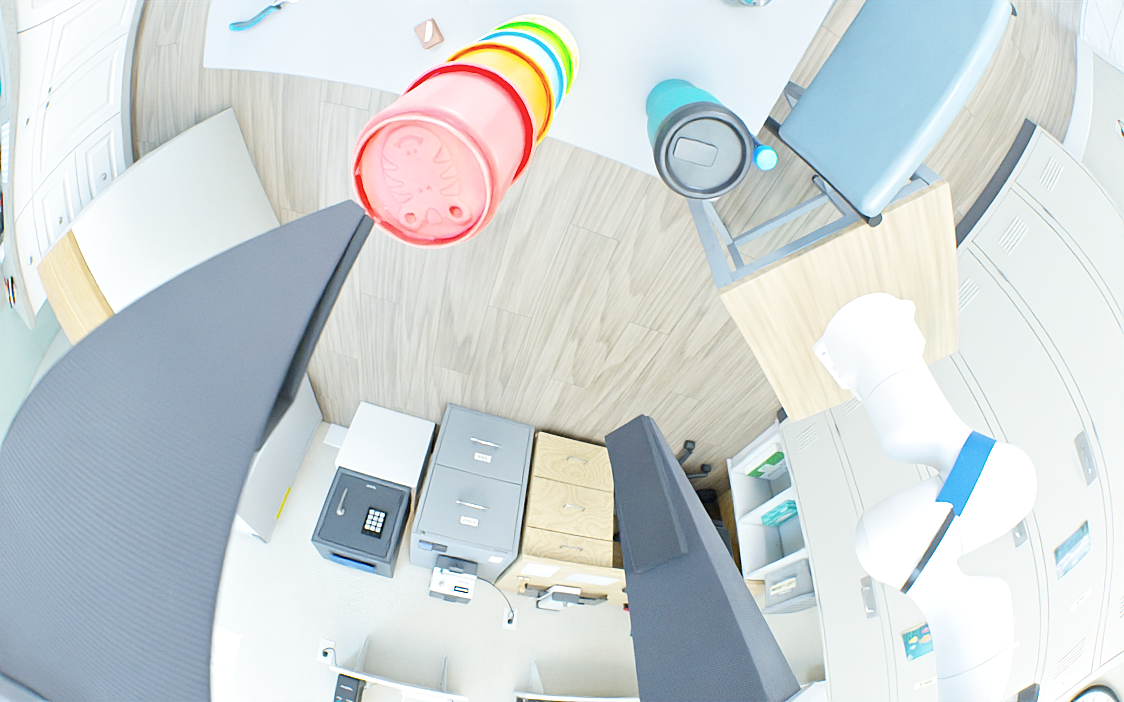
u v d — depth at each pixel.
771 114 1.018
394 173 0.159
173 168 0.824
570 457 2.056
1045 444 0.659
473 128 0.146
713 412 2.024
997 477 0.298
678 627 0.062
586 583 1.873
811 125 0.478
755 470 2.163
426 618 1.877
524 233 1.380
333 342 1.835
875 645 0.987
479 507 1.757
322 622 1.653
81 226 0.514
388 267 1.507
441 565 1.759
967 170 0.985
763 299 0.570
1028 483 0.267
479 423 2.089
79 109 0.488
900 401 0.439
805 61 0.888
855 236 0.478
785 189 1.181
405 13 0.349
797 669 1.574
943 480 0.356
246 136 1.097
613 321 1.639
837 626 1.179
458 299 1.606
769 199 1.213
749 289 0.559
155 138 1.027
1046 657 0.275
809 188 1.165
